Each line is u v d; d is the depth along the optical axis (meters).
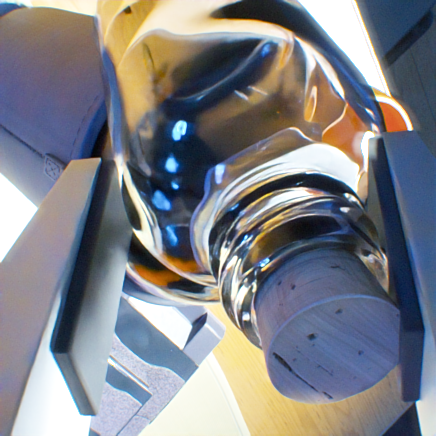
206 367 0.519
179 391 0.512
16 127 0.277
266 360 0.073
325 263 0.075
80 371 0.077
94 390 0.081
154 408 0.466
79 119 0.230
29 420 0.067
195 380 0.517
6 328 0.074
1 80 0.302
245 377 0.544
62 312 0.078
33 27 0.317
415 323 0.070
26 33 0.314
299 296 0.072
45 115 0.253
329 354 0.074
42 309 0.075
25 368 0.069
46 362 0.073
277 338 0.072
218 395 0.533
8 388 0.067
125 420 0.442
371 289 0.072
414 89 1.553
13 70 0.295
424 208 0.080
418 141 0.090
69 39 0.279
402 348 0.073
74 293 0.080
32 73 0.278
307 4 0.472
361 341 0.074
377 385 0.629
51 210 0.089
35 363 0.070
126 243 0.100
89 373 0.080
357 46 0.504
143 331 0.444
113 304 0.091
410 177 0.085
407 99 1.552
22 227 0.414
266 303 0.076
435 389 0.066
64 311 0.078
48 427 0.072
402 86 1.533
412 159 0.088
